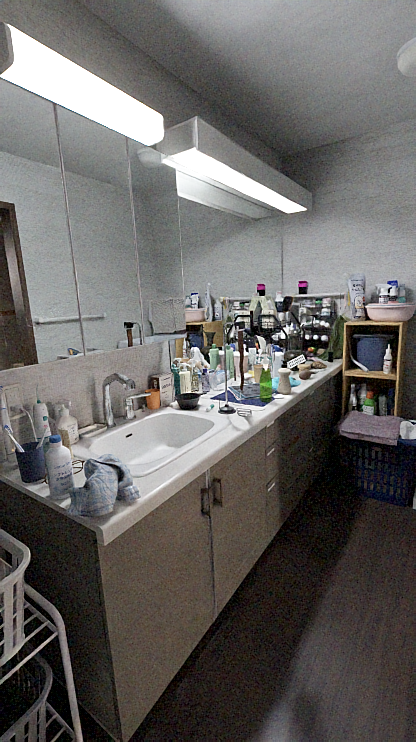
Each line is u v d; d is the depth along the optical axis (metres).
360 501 2.131
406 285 2.412
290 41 1.488
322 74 1.722
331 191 2.569
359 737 1.003
